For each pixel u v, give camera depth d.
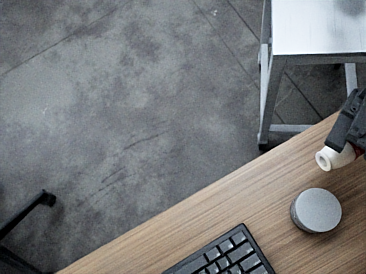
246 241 0.479
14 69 1.664
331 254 0.464
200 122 1.368
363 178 0.490
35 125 1.524
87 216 1.327
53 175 1.419
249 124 1.324
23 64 1.663
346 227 0.472
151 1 1.638
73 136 1.465
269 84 0.755
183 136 1.362
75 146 1.446
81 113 1.497
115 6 1.673
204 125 1.360
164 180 1.315
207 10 1.553
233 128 1.331
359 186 0.487
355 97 0.383
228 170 1.278
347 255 0.460
